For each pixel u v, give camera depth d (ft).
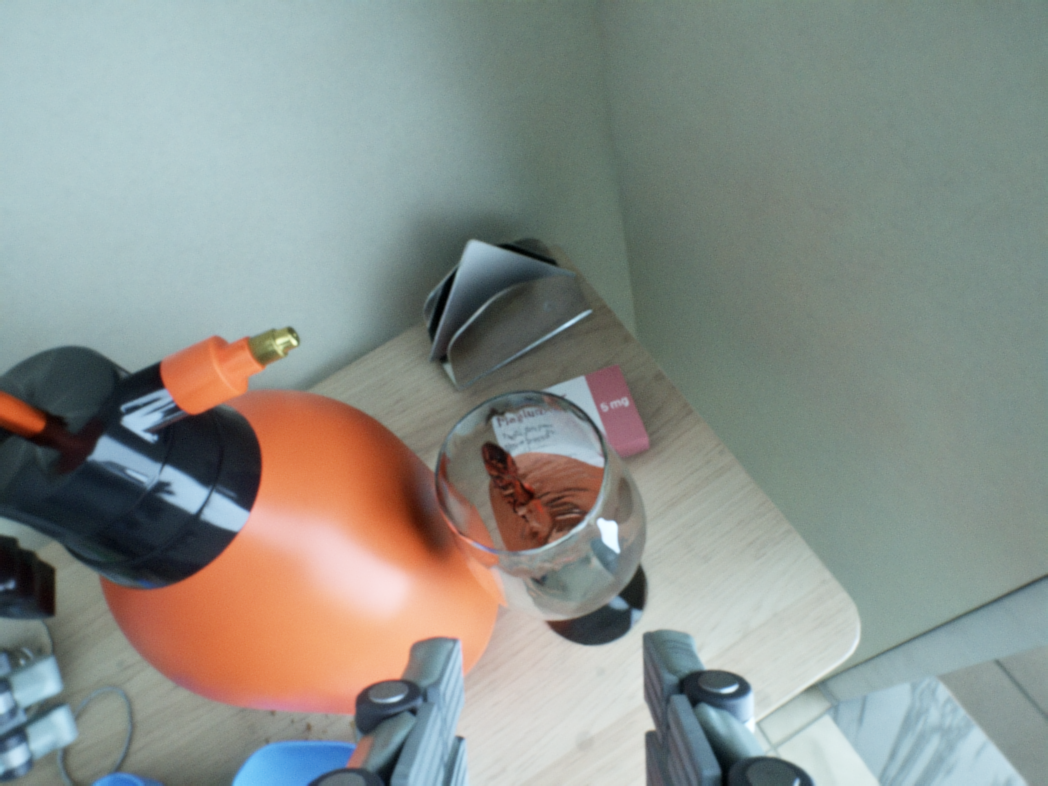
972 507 1.329
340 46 1.340
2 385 0.714
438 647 0.572
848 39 0.958
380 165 1.594
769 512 1.550
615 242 2.282
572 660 1.484
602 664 1.469
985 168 0.875
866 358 1.376
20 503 0.639
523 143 1.764
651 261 2.185
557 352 1.851
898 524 1.654
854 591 2.193
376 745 0.443
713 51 1.259
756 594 1.475
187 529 0.764
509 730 1.443
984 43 0.782
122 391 0.684
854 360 1.421
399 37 1.387
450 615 1.171
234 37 1.231
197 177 1.391
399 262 1.856
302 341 1.892
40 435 0.672
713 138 1.431
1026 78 0.761
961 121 0.868
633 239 2.221
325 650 0.918
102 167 1.282
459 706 0.575
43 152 1.211
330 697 1.024
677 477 1.629
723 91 1.303
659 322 2.464
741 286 1.705
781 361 1.739
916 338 1.196
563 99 1.721
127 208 1.365
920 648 2.077
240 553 0.838
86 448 0.652
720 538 1.544
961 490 1.331
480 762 1.425
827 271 1.329
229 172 1.418
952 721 3.328
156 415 0.690
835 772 3.337
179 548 0.768
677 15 1.297
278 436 0.918
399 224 1.757
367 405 1.888
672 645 0.562
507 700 1.471
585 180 1.985
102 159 1.271
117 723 1.608
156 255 1.474
